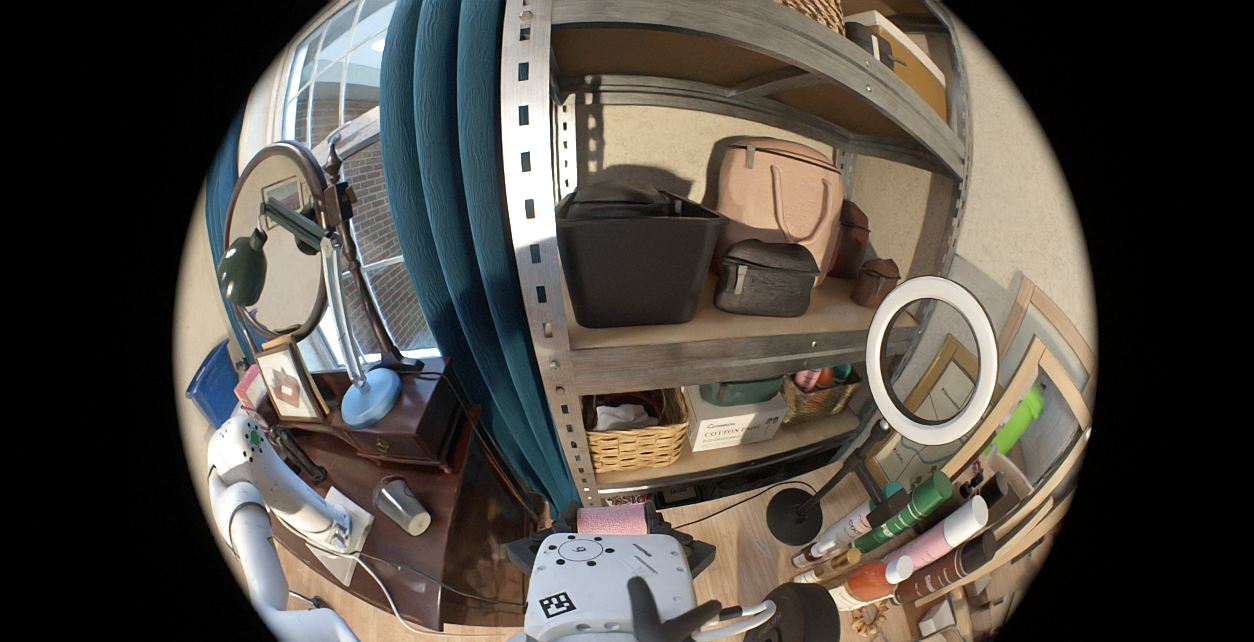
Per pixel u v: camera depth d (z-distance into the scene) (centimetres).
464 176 32.6
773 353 32.8
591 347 28.6
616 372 31.2
